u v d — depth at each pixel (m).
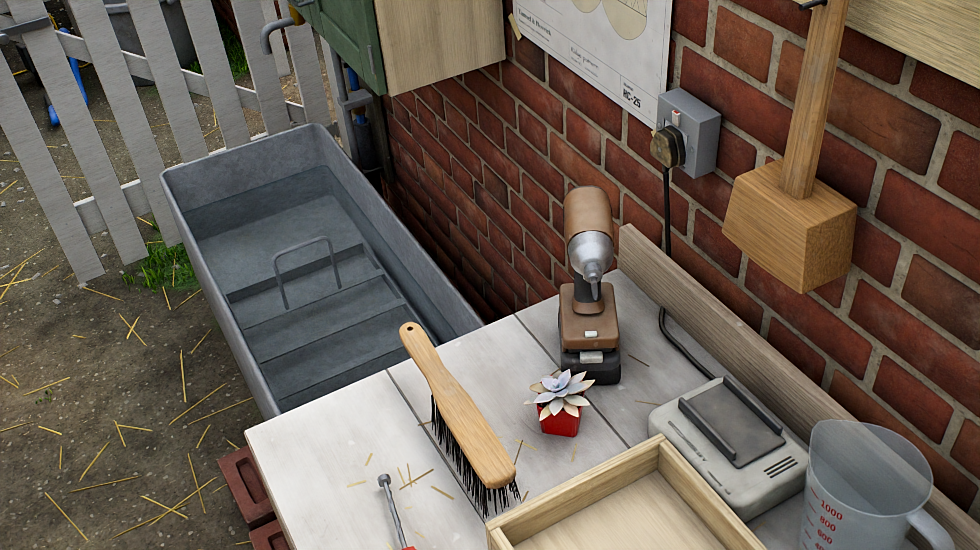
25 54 3.683
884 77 0.903
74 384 2.490
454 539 1.054
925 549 0.996
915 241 0.945
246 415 2.362
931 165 0.898
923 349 0.994
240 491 2.101
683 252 1.356
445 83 1.967
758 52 1.053
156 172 2.681
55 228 2.598
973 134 0.843
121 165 3.311
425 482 1.117
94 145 2.535
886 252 0.990
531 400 1.126
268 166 2.484
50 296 2.778
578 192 1.133
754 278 1.220
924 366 1.003
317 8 1.688
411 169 2.419
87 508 2.177
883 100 0.914
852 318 1.077
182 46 3.734
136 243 2.767
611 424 1.166
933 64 0.817
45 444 2.336
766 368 1.137
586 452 1.135
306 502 1.107
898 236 0.970
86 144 2.521
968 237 0.884
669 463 1.060
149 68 2.529
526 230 1.878
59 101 2.421
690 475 1.027
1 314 2.730
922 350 0.996
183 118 2.640
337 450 1.164
